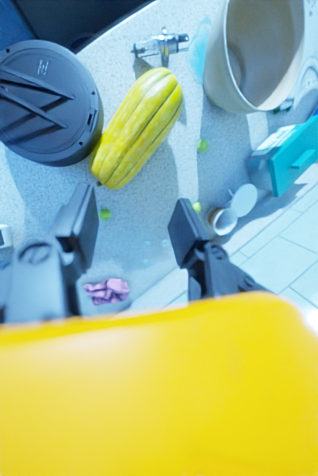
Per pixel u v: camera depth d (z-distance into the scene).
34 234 0.253
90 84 0.151
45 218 0.247
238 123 0.282
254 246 0.350
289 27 0.151
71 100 0.153
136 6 0.503
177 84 0.164
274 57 0.187
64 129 0.160
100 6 0.417
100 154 0.181
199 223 0.071
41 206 0.235
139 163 0.206
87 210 0.059
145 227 0.331
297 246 0.288
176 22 0.172
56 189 0.231
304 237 0.291
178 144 0.264
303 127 0.250
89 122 0.169
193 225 0.070
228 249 0.375
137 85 0.156
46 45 0.132
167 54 0.171
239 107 0.191
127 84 0.195
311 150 0.263
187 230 0.073
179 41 0.164
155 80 0.152
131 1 0.468
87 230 0.060
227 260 0.062
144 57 0.184
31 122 0.152
